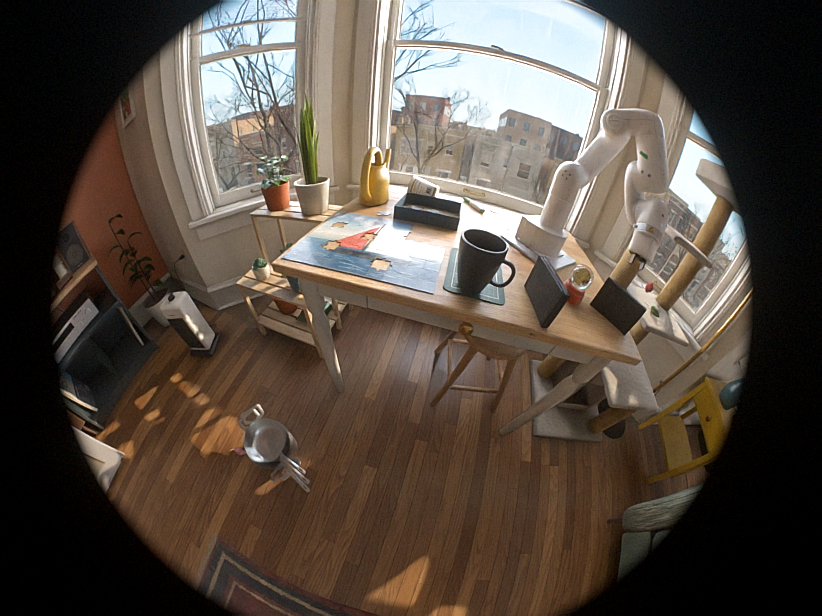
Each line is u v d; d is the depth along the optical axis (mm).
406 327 1328
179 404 777
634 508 380
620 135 278
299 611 276
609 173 734
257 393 932
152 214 836
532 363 1153
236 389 923
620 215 790
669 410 631
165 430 656
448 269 490
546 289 382
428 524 615
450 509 660
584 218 944
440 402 1010
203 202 838
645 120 205
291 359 1098
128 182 671
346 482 717
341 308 1229
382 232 591
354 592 386
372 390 1030
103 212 558
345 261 482
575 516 560
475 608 328
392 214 692
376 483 728
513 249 605
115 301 628
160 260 1137
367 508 650
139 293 995
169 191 692
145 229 935
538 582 367
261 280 927
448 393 1046
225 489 578
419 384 1073
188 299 851
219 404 845
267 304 1358
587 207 898
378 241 554
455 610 331
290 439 708
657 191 267
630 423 856
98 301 597
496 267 371
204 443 689
